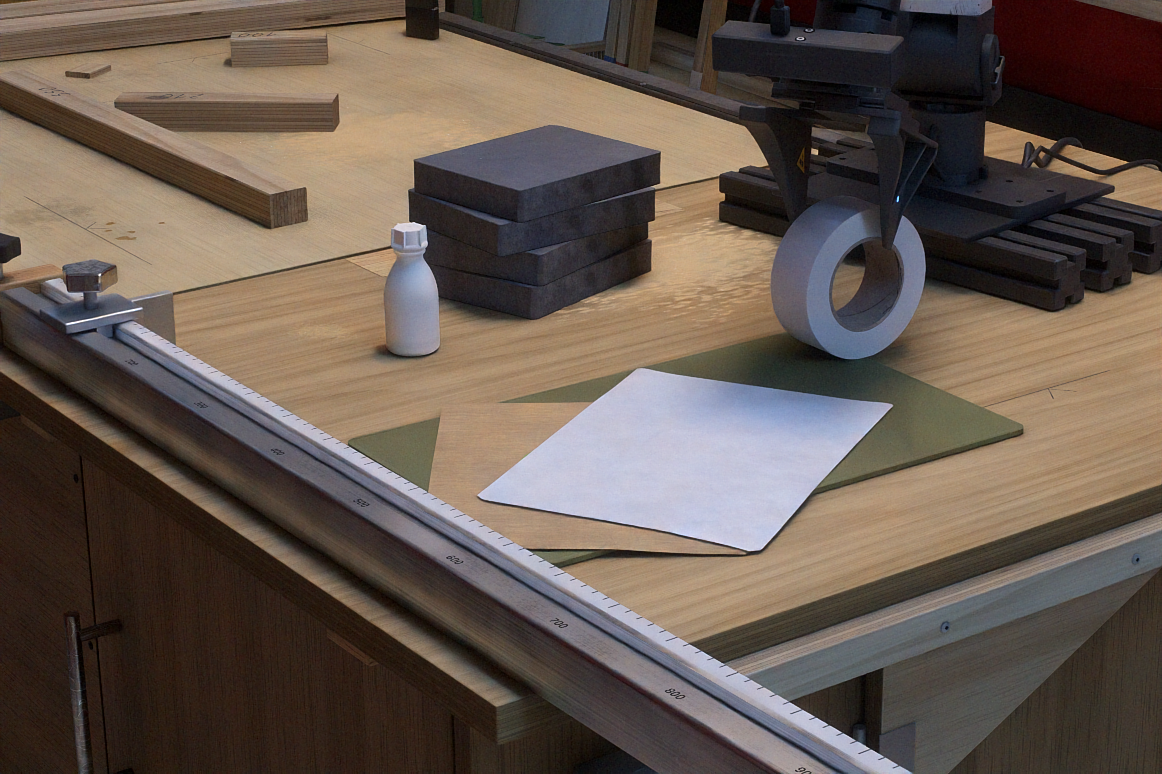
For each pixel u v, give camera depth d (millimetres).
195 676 1864
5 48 2745
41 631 2106
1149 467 1651
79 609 2025
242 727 1815
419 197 1985
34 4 2871
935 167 2043
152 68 2710
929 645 1510
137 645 1942
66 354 1800
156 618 1901
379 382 1815
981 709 1777
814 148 2387
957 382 1800
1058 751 1876
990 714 1784
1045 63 5011
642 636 1336
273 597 1728
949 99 2043
